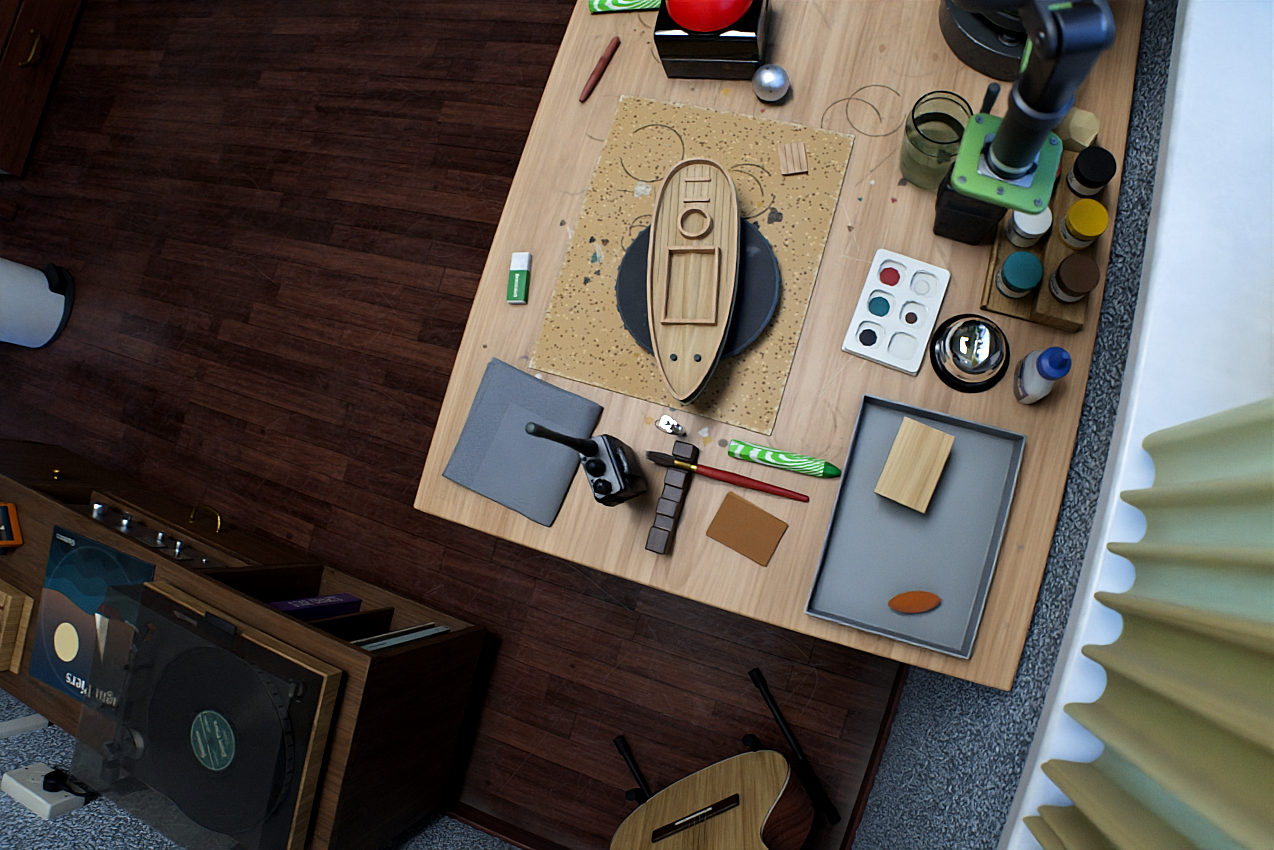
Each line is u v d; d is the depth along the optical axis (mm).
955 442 718
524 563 1600
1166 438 407
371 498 1707
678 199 750
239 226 1913
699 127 820
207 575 1172
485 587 1614
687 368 718
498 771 1559
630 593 1538
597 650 1540
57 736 1254
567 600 1568
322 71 1914
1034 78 331
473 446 828
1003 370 711
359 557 1697
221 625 1036
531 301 845
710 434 779
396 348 1738
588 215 838
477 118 1766
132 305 1985
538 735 1548
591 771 1512
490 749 1569
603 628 1543
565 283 835
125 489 1605
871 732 1394
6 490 1305
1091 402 722
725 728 1461
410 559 1665
